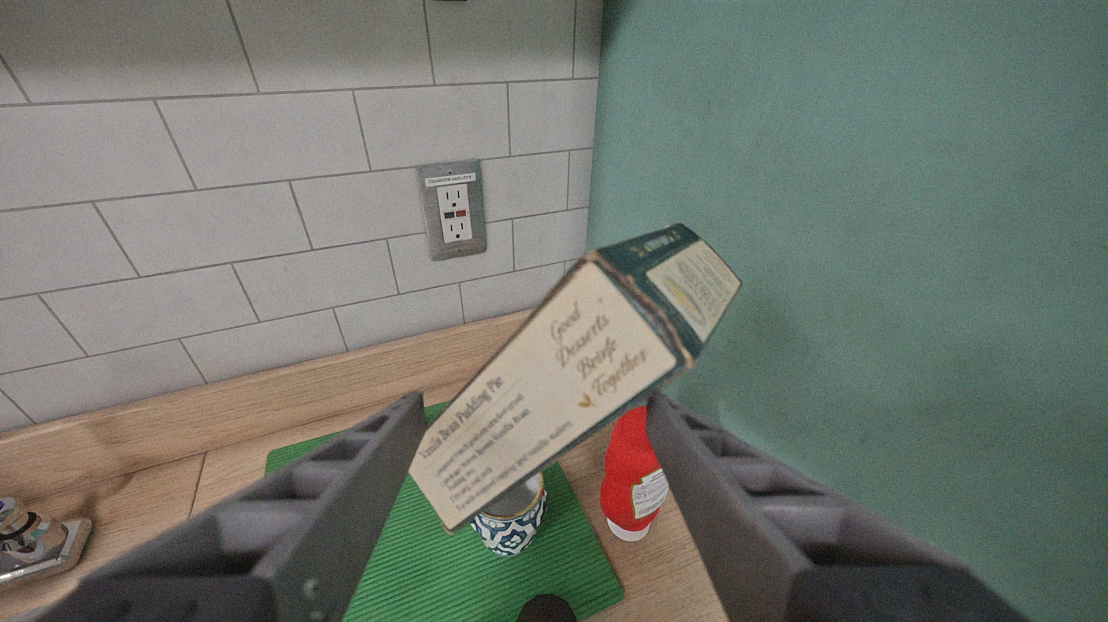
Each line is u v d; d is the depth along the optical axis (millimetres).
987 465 226
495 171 494
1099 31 162
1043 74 178
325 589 72
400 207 474
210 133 374
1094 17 163
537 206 541
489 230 532
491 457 126
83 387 446
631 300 95
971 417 227
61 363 426
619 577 413
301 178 421
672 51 368
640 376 96
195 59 345
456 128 452
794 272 306
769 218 316
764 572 67
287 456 513
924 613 52
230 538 73
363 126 418
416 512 458
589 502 475
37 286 385
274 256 450
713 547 86
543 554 425
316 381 529
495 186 504
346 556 80
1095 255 176
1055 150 179
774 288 325
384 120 422
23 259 371
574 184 545
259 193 414
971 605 53
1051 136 179
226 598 54
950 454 240
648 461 349
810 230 288
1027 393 204
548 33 438
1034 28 177
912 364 248
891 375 260
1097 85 166
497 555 424
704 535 90
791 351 324
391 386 579
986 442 224
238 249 433
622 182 484
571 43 452
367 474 90
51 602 390
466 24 406
